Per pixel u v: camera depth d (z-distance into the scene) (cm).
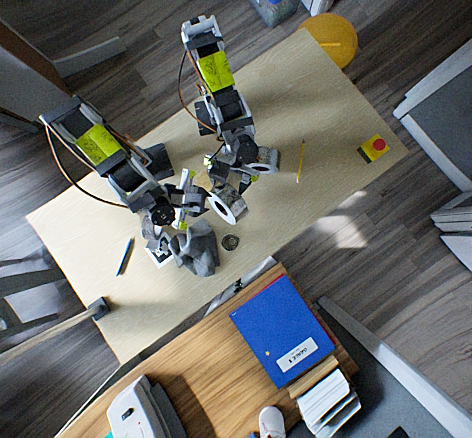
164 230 90.2
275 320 87.4
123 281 88.6
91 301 88.0
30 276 123.9
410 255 163.9
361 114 93.5
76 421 86.5
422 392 70.0
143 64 181.5
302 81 95.3
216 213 90.5
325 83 95.0
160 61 181.5
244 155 62.1
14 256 168.5
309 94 94.7
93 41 183.8
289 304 87.9
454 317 159.7
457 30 178.9
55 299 165.0
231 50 181.4
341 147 92.3
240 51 181.2
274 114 94.1
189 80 179.5
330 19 139.4
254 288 89.6
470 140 145.7
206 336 88.2
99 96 179.5
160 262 89.0
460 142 149.9
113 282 88.6
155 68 181.0
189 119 94.5
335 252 165.0
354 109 93.7
